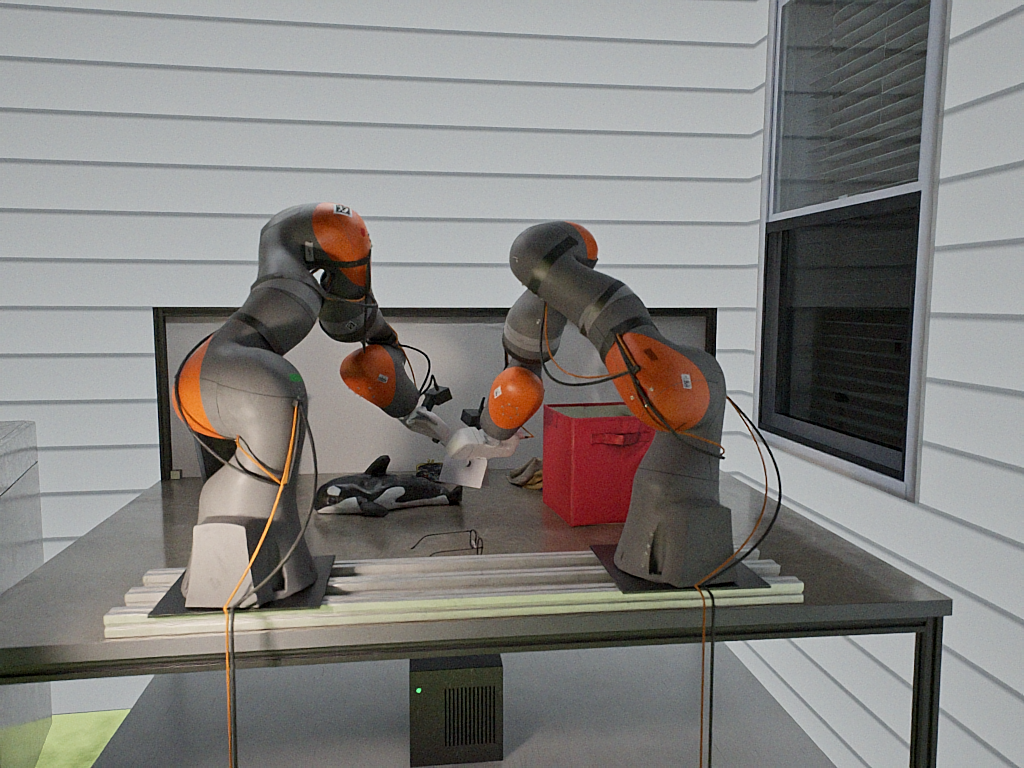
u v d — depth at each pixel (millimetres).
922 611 1586
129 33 2531
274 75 2602
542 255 1682
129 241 2597
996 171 1680
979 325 1731
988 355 1706
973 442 1753
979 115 1728
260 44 2586
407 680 2456
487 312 2687
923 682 1617
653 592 1499
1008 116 1647
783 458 2622
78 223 2570
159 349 2565
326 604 1445
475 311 2681
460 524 2093
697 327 2811
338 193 2669
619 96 2762
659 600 1529
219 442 2291
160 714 2266
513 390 1929
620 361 1563
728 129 2828
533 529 2049
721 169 2840
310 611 1442
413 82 2663
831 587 1651
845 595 1607
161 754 2071
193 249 2626
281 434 1443
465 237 2743
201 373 1438
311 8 2595
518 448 2776
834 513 2317
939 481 1865
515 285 2784
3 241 2547
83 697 2737
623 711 2277
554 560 1700
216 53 2571
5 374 2590
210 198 2616
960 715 1814
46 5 2492
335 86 2631
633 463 2082
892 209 2011
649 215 2823
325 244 1677
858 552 1878
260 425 1425
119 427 2656
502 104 2711
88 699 2740
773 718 2247
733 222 2868
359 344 2667
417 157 2691
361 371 1919
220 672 2513
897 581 1689
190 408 1440
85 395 2630
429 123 2685
